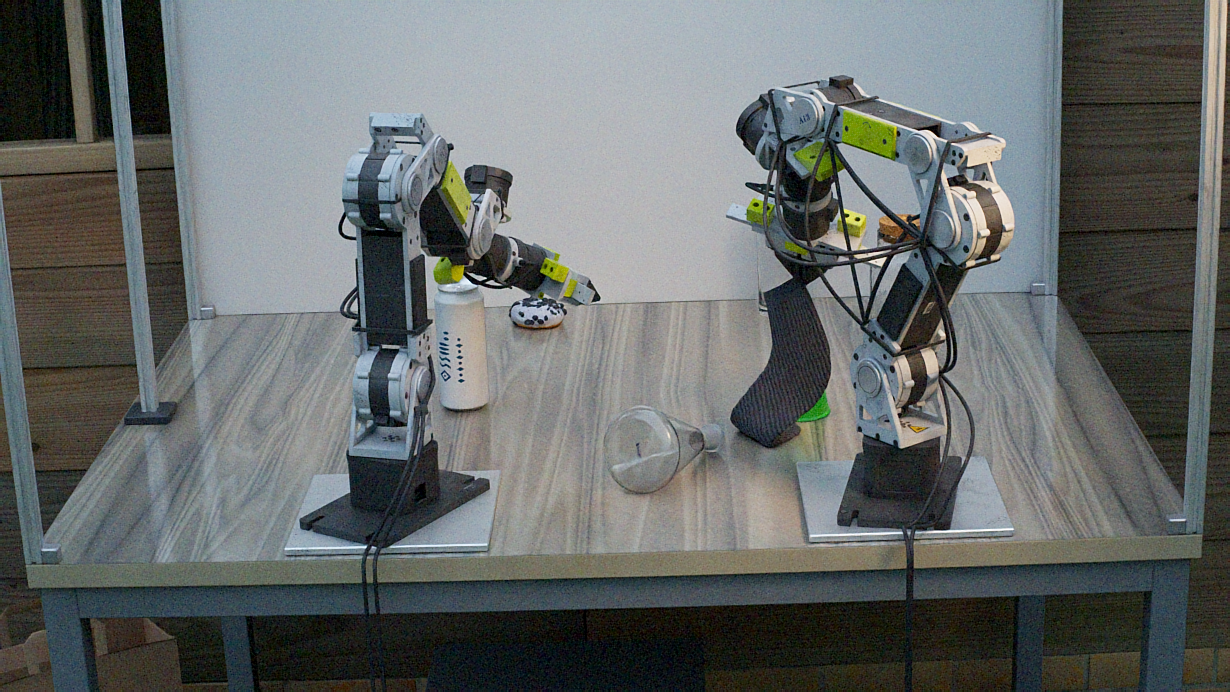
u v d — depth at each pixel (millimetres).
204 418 2891
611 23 3199
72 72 3344
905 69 3214
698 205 3283
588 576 2426
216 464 2723
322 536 2464
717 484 2604
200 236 3307
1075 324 3154
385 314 2478
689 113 3239
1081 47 3298
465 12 3197
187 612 2458
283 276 3325
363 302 2481
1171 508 2477
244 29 3208
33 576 2437
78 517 2565
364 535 2437
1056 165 3235
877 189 3271
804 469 2614
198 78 3231
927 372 2467
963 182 2339
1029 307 3241
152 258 3395
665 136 3251
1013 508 2497
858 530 2429
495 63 3220
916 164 2329
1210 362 2340
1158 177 3360
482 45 3212
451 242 2645
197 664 3615
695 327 3202
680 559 2418
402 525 2462
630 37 3205
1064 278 3412
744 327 3194
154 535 2506
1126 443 2683
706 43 3207
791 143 2527
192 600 2453
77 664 2481
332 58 3220
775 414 2721
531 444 2756
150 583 2437
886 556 2415
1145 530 2419
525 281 2783
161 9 3180
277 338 3221
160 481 2672
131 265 2827
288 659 3612
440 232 2647
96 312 3426
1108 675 3623
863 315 2451
